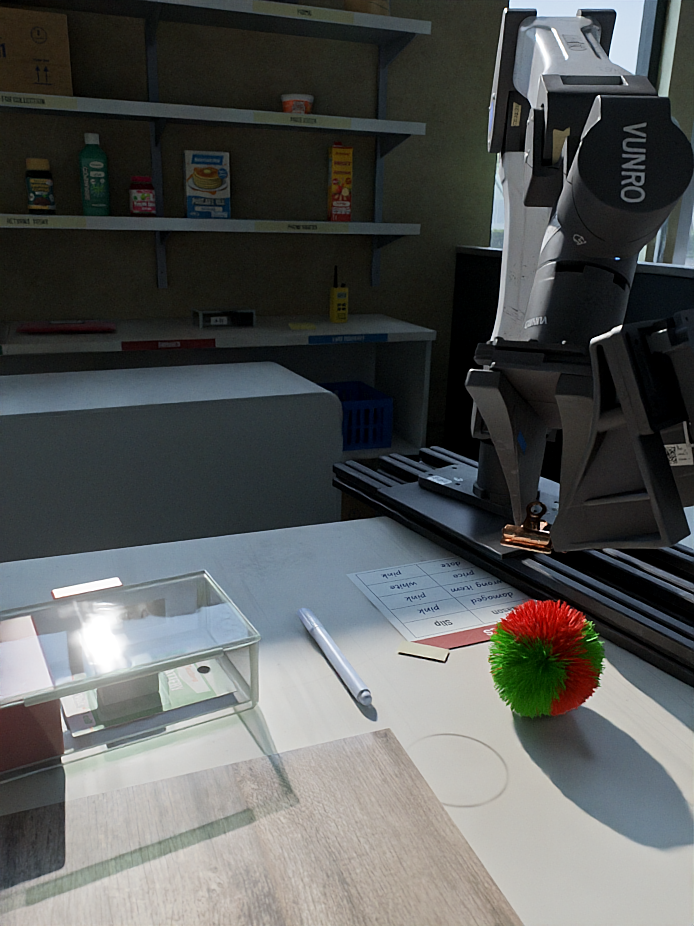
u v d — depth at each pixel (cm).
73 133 231.8
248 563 74.4
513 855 41.1
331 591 69.3
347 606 66.8
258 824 42.5
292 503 172.2
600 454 38.1
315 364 280.4
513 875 39.8
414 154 271.6
